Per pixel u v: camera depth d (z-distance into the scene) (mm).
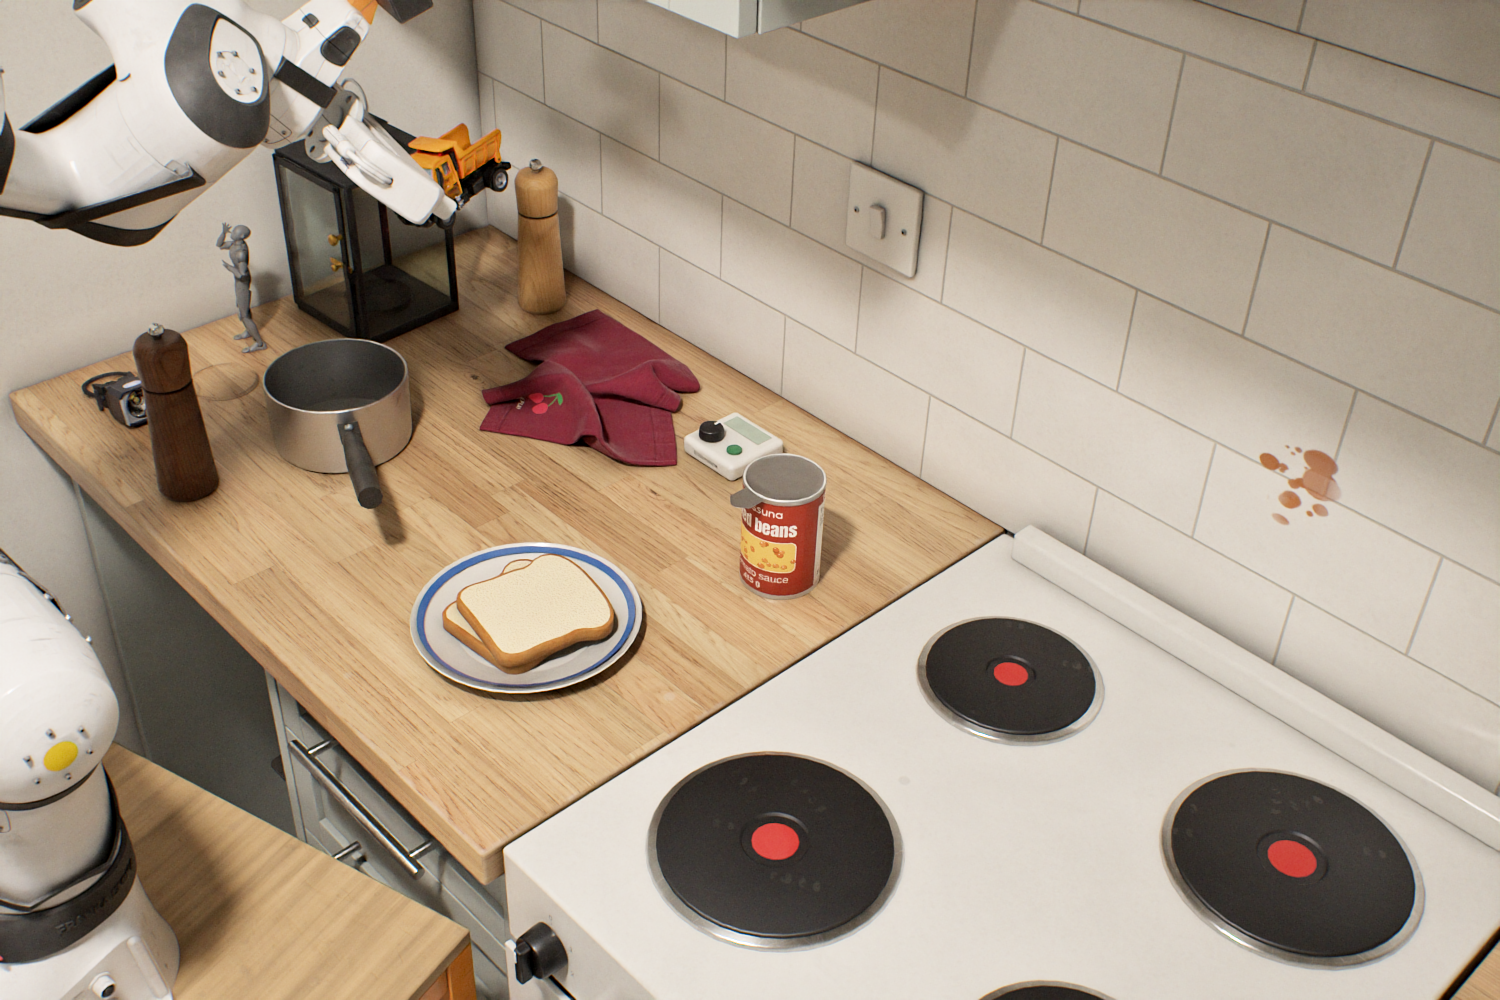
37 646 958
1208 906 1166
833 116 1491
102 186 1136
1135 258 1300
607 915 1148
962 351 1487
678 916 1149
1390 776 1274
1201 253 1252
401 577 1449
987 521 1551
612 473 1592
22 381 1676
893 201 1463
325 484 1559
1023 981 1111
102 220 1153
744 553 1437
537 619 1359
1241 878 1188
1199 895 1173
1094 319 1357
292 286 1807
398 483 1565
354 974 1232
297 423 1537
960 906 1167
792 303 1640
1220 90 1183
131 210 1152
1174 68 1204
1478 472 1151
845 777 1255
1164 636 1394
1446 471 1170
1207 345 1282
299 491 1548
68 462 1599
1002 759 1289
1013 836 1223
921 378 1543
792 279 1625
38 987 1109
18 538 1757
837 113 1485
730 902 1152
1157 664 1389
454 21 1848
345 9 1227
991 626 1409
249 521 1507
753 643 1394
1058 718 1318
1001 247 1402
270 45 1199
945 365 1511
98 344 1718
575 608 1374
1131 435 1377
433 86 1869
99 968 1137
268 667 1388
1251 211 1204
